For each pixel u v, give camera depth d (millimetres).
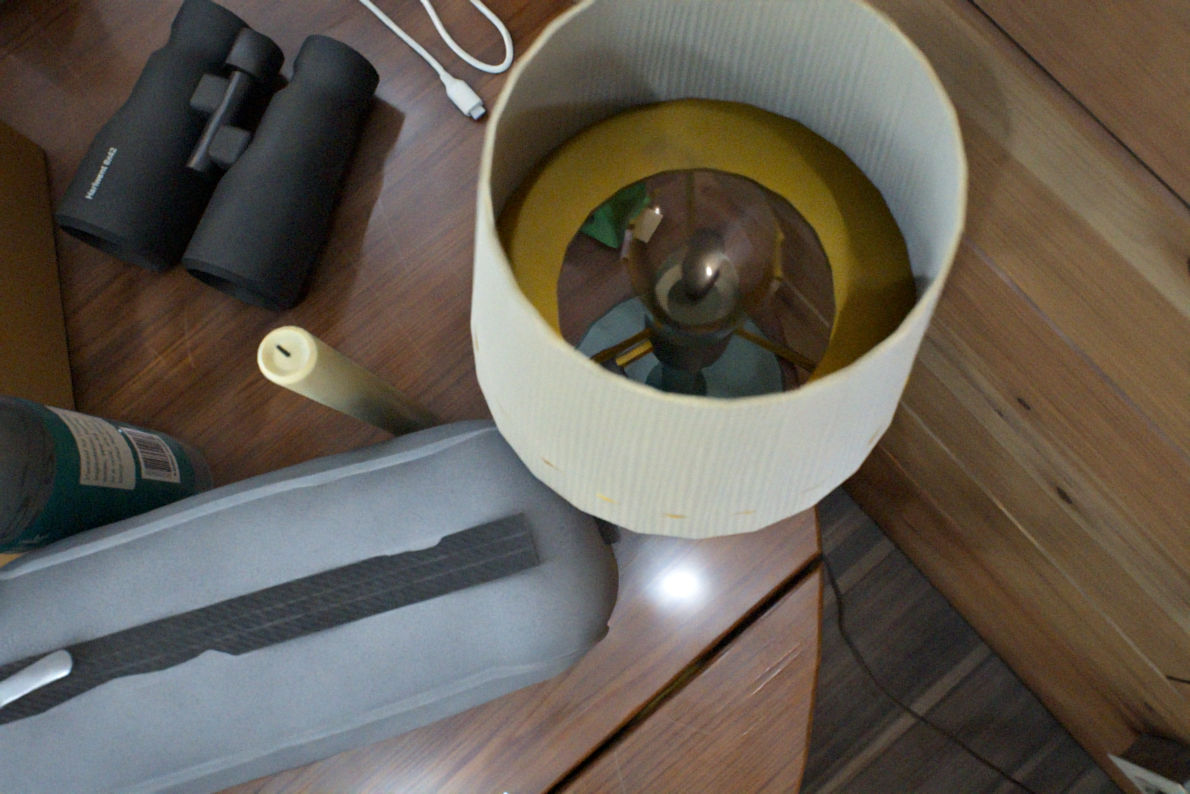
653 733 411
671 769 408
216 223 400
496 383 246
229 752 285
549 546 290
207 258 396
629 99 263
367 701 287
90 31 479
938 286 170
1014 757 1100
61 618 285
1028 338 515
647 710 418
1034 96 372
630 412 180
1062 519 657
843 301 260
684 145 269
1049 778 1095
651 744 410
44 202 456
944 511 881
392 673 284
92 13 480
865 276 261
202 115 427
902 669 1121
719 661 415
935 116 183
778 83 245
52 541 333
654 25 210
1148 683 752
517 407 236
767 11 202
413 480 294
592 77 230
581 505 273
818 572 421
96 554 298
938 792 1096
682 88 262
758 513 254
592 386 176
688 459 200
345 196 459
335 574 285
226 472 437
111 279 455
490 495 288
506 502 289
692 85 260
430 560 285
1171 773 766
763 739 409
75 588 289
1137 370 449
